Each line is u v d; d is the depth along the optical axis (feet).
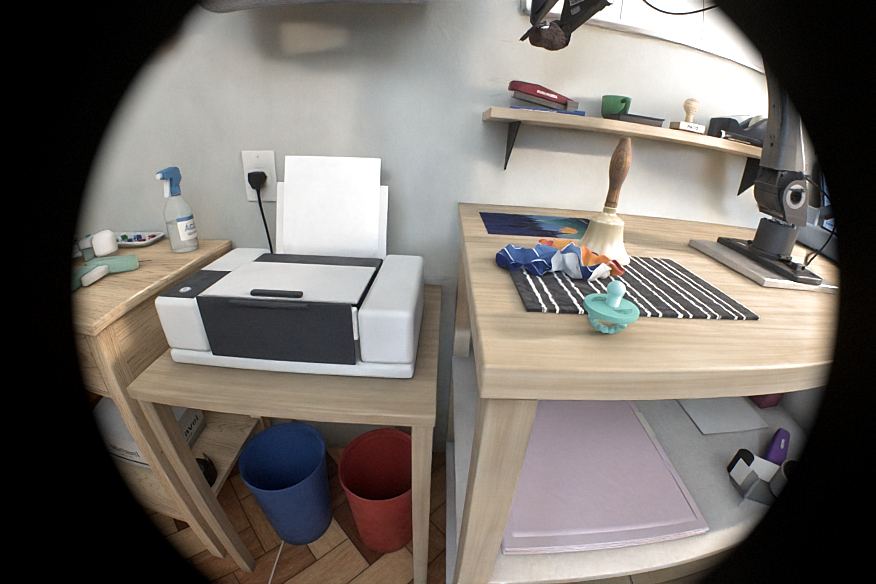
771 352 0.869
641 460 1.997
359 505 2.372
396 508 2.401
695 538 1.550
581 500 1.749
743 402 2.548
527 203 2.626
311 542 2.748
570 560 1.495
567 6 1.583
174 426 1.709
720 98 2.277
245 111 2.281
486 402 0.908
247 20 2.014
